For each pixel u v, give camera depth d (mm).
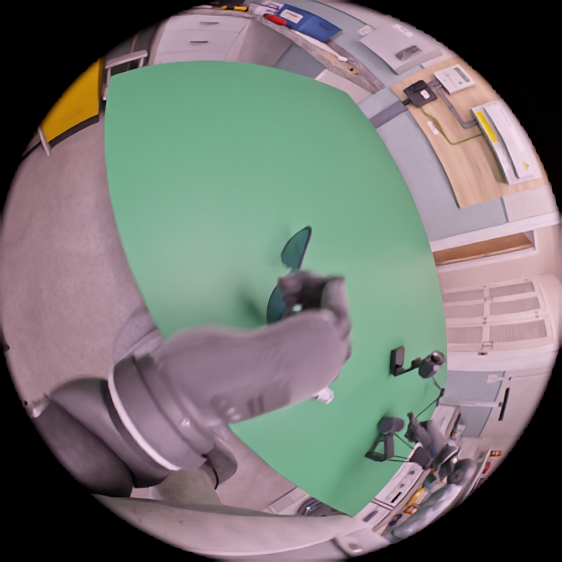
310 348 91
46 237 495
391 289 431
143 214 192
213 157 245
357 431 331
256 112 296
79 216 634
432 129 558
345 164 407
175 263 209
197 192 229
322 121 400
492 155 364
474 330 1390
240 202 260
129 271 793
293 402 104
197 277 221
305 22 327
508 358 582
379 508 531
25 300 373
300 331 93
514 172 268
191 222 223
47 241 502
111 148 162
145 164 192
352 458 319
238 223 255
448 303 2110
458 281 2203
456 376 971
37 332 413
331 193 360
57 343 499
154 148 198
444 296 2315
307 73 824
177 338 78
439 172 673
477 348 1177
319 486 264
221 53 619
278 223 287
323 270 320
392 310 424
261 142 291
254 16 316
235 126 269
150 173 197
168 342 77
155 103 193
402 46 274
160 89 194
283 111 333
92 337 640
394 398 414
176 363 70
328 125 409
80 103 312
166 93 202
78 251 635
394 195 529
